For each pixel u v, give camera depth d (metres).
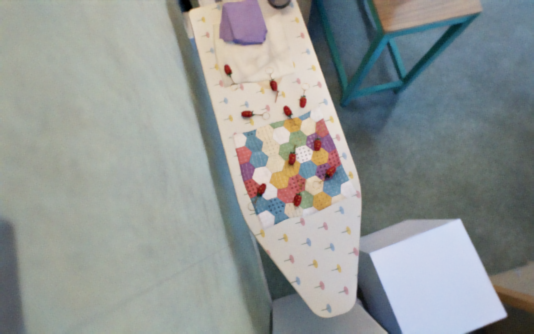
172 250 0.402
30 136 0.202
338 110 1.807
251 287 1.060
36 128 0.210
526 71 1.843
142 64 0.510
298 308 1.331
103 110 0.319
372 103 1.813
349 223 0.813
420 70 1.527
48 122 0.224
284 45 0.922
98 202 0.260
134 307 0.269
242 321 0.732
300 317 1.209
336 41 1.899
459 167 1.728
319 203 0.823
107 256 0.250
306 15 1.646
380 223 1.670
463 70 1.849
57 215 0.206
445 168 1.728
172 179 0.493
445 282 1.140
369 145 1.761
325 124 0.869
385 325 1.329
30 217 0.183
